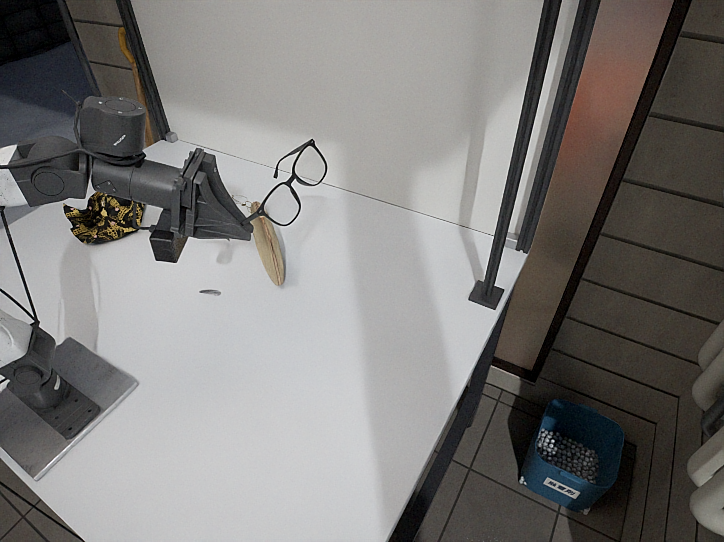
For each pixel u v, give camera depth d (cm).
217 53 120.8
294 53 108.2
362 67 101.1
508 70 85.3
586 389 148.6
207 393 80.0
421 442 72.3
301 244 110.1
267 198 58.1
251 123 130.7
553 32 59.7
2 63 445.8
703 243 100.9
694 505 69.3
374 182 120.2
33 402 73.3
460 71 90.3
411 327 90.1
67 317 94.2
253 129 131.8
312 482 68.0
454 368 82.6
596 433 144.9
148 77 139.0
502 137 94.2
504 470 149.1
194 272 103.7
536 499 141.8
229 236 62.4
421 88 96.9
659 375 129.7
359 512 64.6
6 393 79.1
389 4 89.2
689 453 108.6
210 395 79.7
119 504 65.8
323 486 67.5
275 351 86.5
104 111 49.6
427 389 79.5
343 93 108.1
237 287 99.7
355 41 98.1
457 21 84.6
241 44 114.8
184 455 71.5
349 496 66.4
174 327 91.6
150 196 56.0
